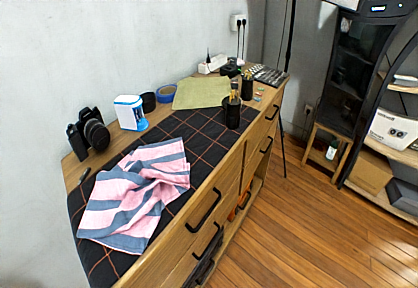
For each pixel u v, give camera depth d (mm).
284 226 1083
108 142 466
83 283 645
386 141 854
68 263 556
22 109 327
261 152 794
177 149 460
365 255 803
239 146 479
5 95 295
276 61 1576
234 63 819
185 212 334
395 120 776
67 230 534
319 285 767
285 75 813
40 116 373
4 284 391
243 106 612
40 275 460
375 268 744
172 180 356
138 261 263
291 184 1326
